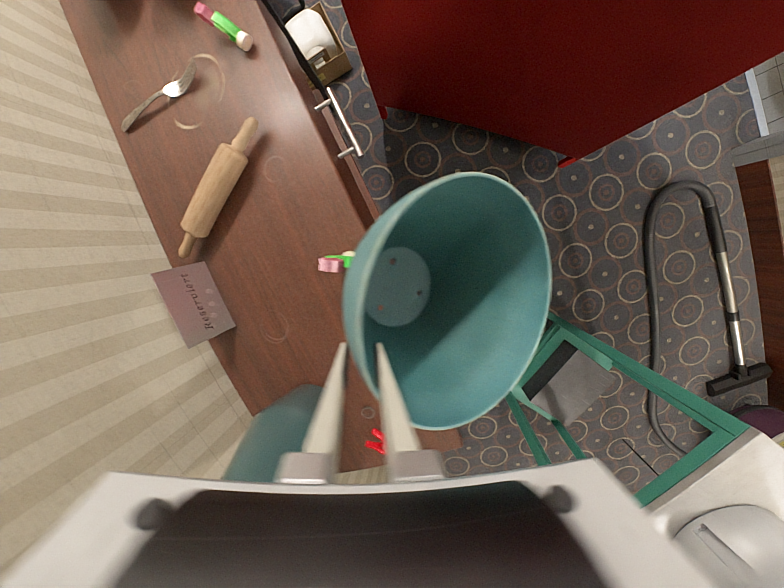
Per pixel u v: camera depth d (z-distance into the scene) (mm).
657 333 937
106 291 287
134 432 258
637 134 826
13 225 218
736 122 743
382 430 381
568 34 376
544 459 615
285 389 397
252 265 359
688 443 1037
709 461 325
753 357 899
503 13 379
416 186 1035
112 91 342
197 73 311
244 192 338
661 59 352
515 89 569
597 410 1091
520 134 777
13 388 182
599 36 358
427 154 998
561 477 53
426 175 1018
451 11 407
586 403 850
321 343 366
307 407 309
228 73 304
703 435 1014
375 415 377
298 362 380
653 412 1007
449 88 654
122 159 366
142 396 283
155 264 369
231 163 297
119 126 353
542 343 948
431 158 999
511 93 589
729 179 789
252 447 243
